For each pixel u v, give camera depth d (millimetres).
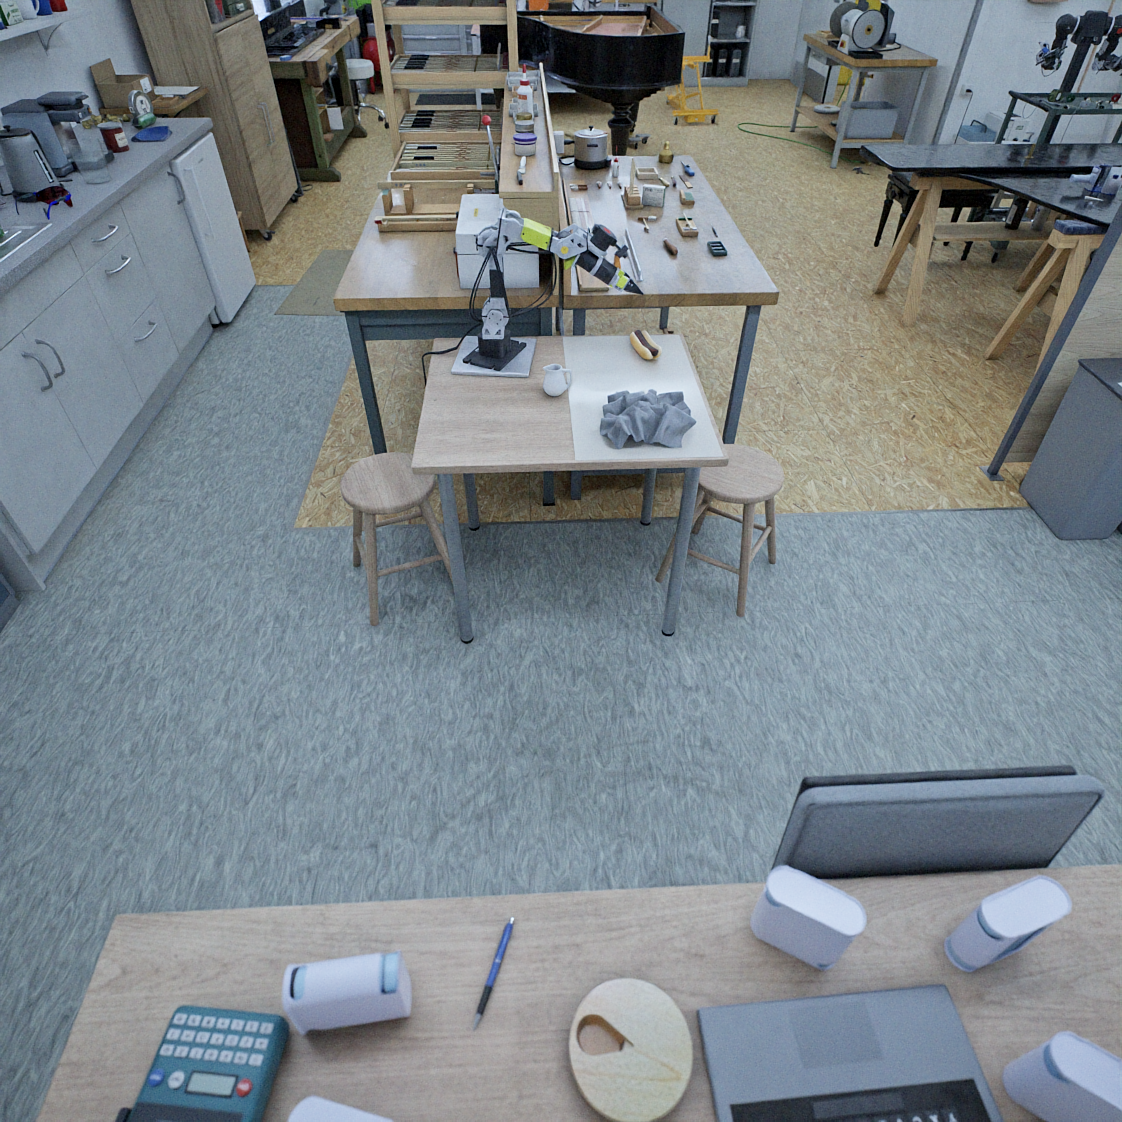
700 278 2366
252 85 4641
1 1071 1480
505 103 2854
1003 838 1020
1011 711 2142
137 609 2425
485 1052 885
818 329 3991
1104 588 2522
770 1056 871
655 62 5033
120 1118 800
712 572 2570
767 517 2437
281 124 5175
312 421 3280
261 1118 825
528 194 2036
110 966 954
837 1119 826
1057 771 1021
